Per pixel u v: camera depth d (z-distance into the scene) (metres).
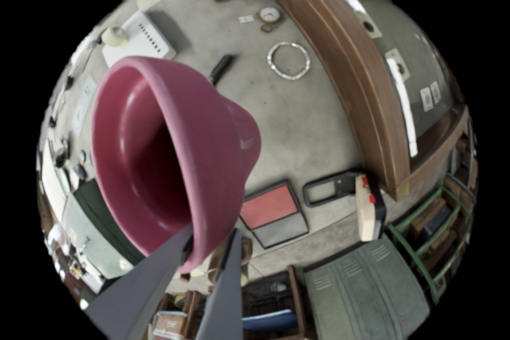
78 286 2.327
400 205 1.261
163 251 0.056
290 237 0.346
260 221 0.311
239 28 0.186
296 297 1.153
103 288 0.308
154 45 0.165
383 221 0.175
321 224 0.338
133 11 0.130
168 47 0.170
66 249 0.504
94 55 0.157
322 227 0.341
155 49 0.168
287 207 0.299
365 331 0.636
